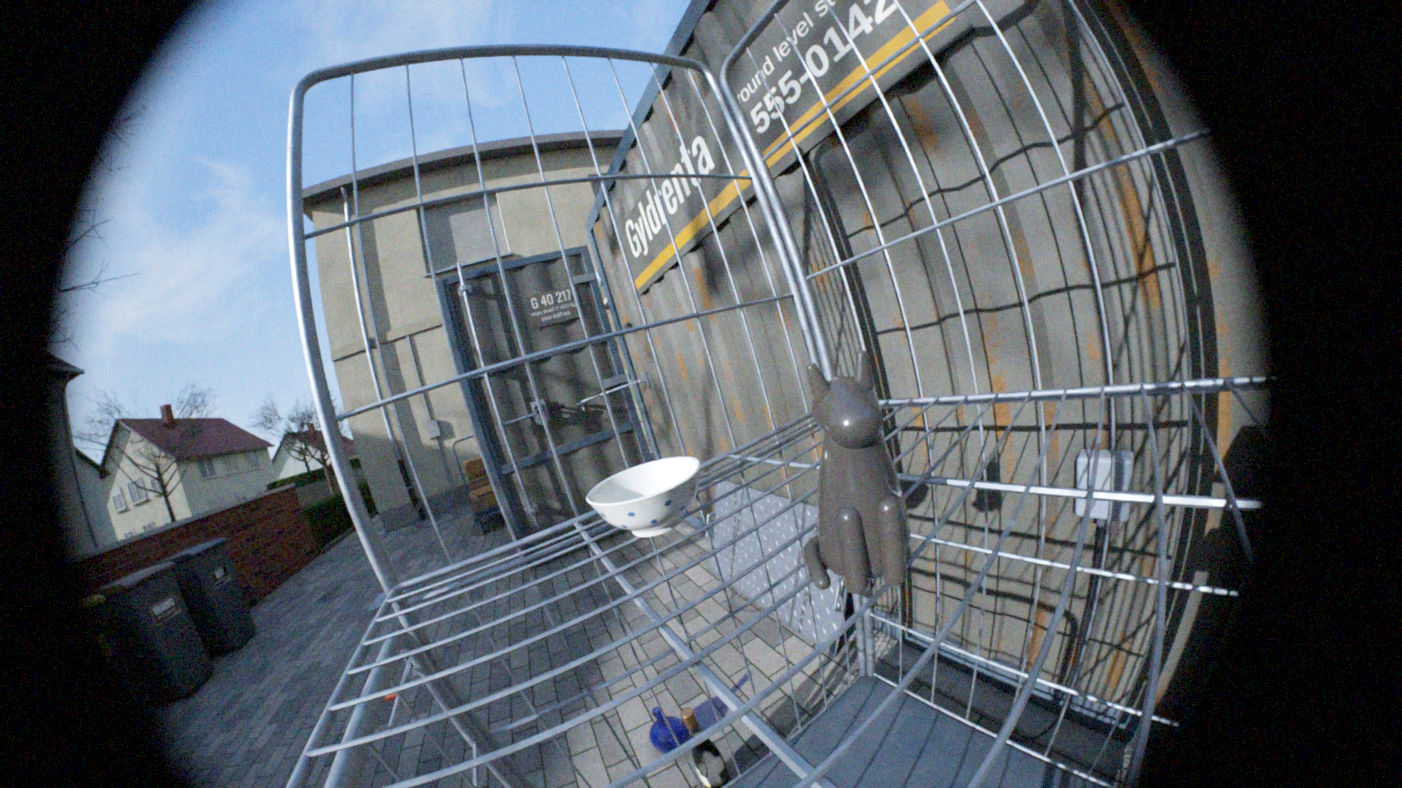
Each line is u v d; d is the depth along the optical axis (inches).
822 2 20.91
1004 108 14.50
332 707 5.97
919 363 29.12
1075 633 17.19
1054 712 17.78
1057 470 18.69
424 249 198.57
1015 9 10.47
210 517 89.66
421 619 75.86
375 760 32.43
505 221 213.10
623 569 11.55
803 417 24.55
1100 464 14.58
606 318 104.77
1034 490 7.28
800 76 27.07
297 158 12.28
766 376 51.07
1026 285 18.40
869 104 23.00
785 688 37.40
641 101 52.76
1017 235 17.68
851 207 29.34
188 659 42.21
